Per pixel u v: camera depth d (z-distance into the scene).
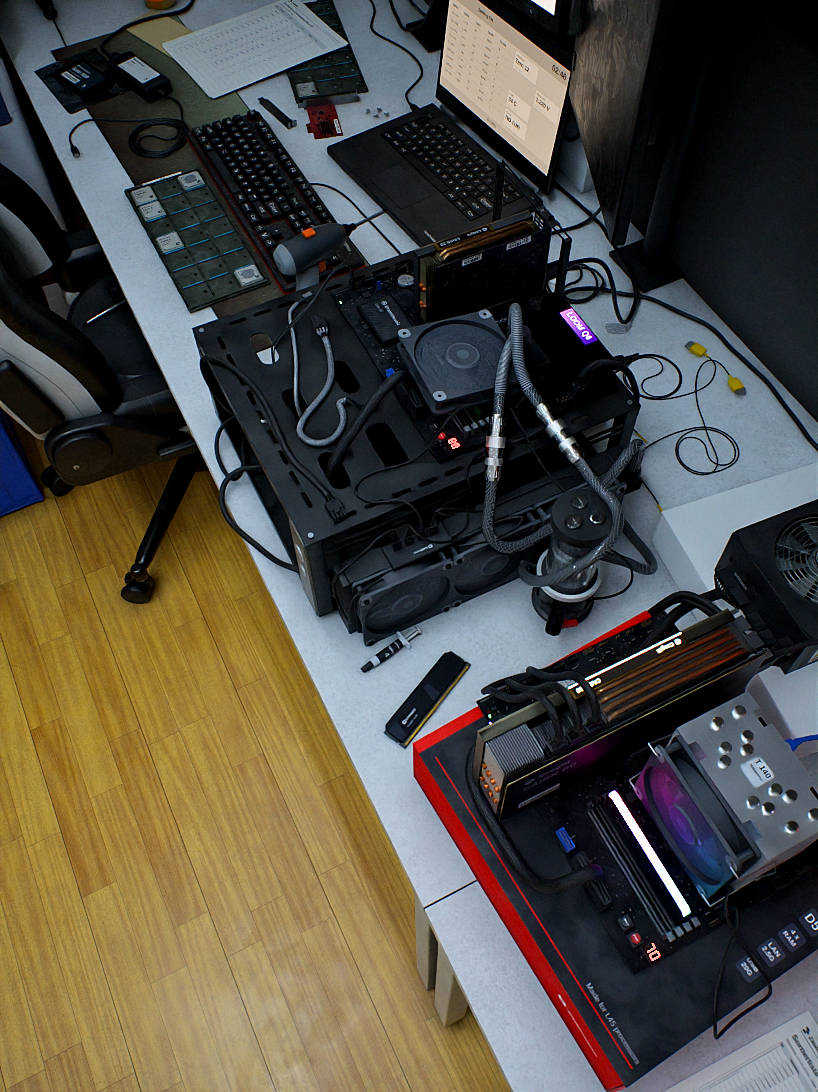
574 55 1.404
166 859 1.801
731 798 0.836
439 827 1.089
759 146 1.285
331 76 1.844
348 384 1.420
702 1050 0.969
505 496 1.182
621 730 0.908
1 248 1.616
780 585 1.071
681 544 1.202
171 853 1.806
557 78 1.490
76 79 1.834
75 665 2.012
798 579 1.101
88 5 1.988
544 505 1.180
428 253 1.167
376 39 1.913
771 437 1.378
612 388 1.183
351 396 1.191
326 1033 1.644
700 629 0.942
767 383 1.424
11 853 1.809
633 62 1.127
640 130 1.144
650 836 0.972
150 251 1.595
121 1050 1.633
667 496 1.326
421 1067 1.616
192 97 1.813
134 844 1.816
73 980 1.692
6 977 1.696
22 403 1.510
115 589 2.108
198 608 2.081
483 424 1.128
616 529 1.298
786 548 1.142
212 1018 1.658
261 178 1.647
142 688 1.984
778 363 1.422
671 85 1.159
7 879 1.784
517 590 1.250
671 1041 0.880
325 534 1.084
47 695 1.977
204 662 2.013
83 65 1.858
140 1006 1.669
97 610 2.081
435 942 1.321
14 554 2.158
